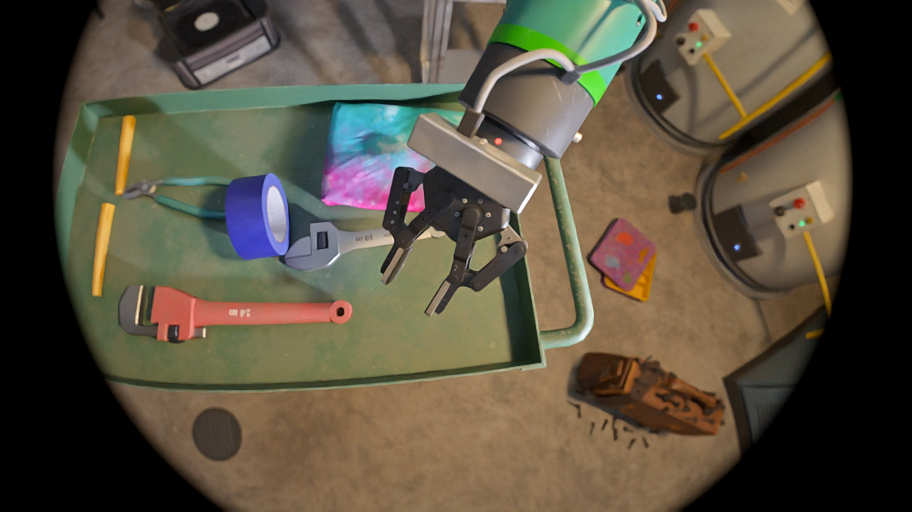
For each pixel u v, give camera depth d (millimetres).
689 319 1348
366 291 510
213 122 586
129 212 506
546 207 1469
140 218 506
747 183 1285
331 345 476
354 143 587
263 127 594
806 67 1054
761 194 1206
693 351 1297
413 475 1040
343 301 482
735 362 1293
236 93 564
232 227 417
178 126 575
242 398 1064
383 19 1778
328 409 1089
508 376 1197
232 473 962
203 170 550
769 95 1232
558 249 1403
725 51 1226
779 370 1072
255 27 1461
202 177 532
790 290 1406
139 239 493
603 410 1181
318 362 465
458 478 1050
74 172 492
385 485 1017
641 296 1360
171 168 544
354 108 608
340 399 1106
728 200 1371
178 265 488
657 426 1022
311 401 1092
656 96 1594
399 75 1648
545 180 1520
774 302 1418
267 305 467
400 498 1006
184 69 1368
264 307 464
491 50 262
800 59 1038
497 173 217
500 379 1190
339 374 462
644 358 1269
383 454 1055
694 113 1487
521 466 1083
